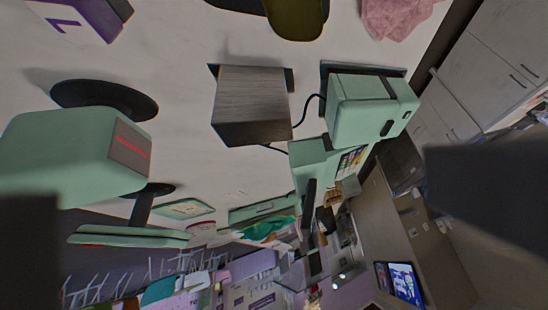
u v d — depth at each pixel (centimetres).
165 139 31.9
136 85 23.3
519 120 146.7
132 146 21.3
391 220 294.0
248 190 62.3
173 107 27.8
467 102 142.2
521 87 107.4
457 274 246.2
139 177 21.1
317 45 29.0
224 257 562.1
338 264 960.0
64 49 17.9
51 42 17.1
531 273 174.8
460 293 232.1
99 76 20.9
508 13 107.9
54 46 17.4
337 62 32.5
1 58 16.5
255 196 68.9
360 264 813.9
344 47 31.2
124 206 42.7
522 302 185.8
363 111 29.7
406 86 38.6
